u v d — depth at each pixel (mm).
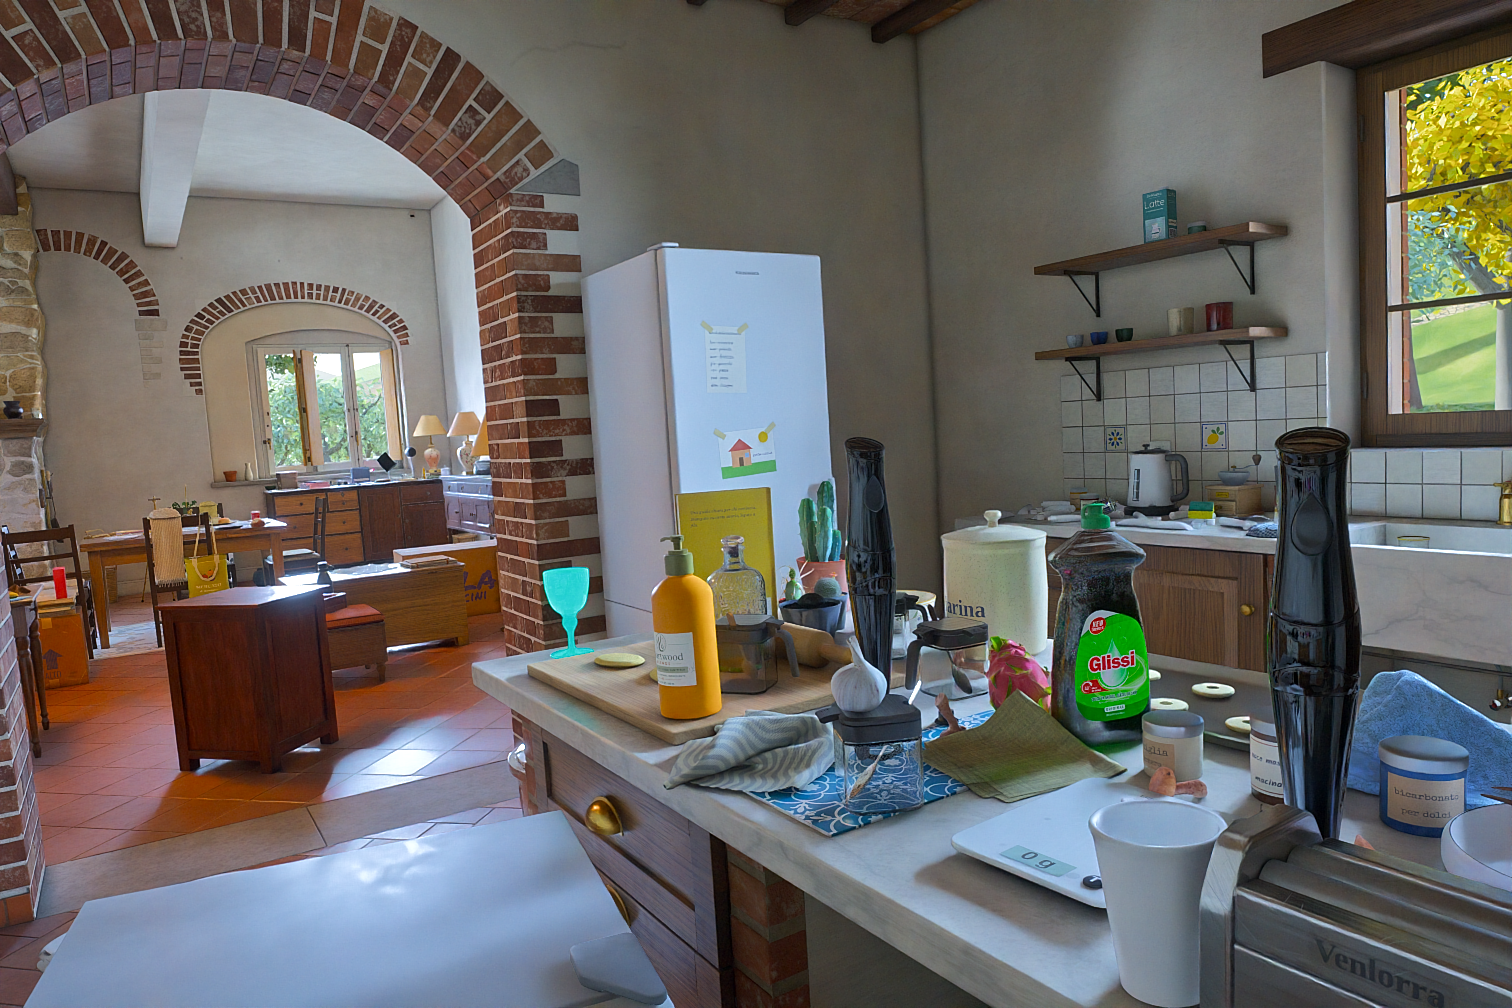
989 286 4212
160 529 6712
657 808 1246
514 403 3602
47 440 9249
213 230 9925
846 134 4234
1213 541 2781
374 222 10765
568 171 3559
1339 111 3041
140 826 3476
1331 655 634
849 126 4241
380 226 10801
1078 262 3549
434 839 1080
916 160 4454
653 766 1145
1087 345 3820
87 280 9363
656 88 3739
